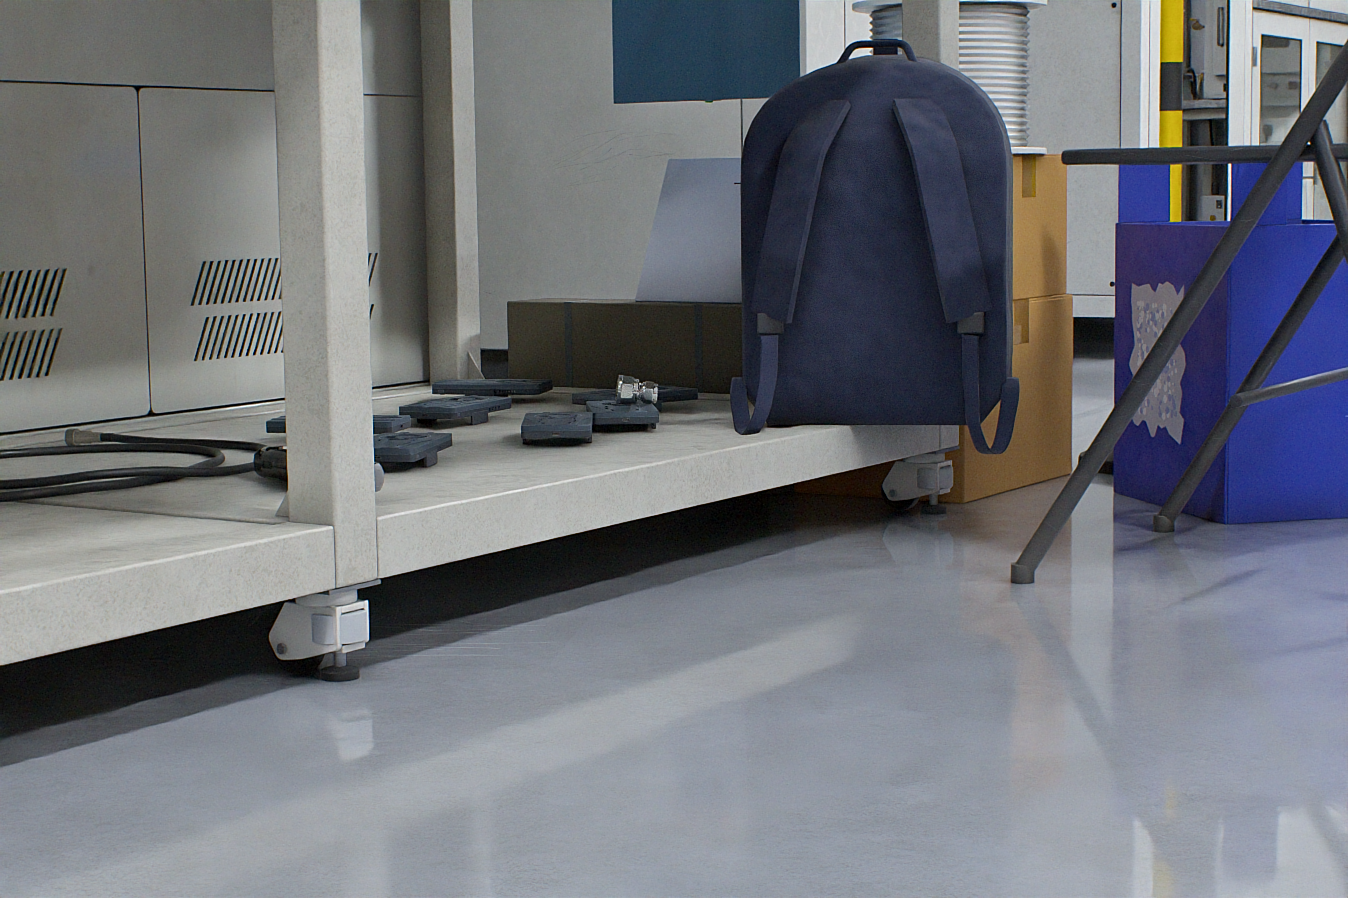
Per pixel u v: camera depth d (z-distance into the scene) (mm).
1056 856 1477
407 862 1485
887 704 1913
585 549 2754
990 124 2694
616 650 2152
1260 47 6079
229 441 2639
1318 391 2886
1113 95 5446
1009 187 2730
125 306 2919
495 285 4661
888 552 2698
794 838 1526
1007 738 1791
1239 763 1704
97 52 2859
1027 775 1679
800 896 1402
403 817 1591
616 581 2528
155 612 1824
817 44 4258
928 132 2676
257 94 3099
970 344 2683
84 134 2848
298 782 1690
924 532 2848
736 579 2529
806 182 2684
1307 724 1822
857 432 2781
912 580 2506
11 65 2747
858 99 2728
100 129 2869
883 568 2587
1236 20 5917
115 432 2821
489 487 2235
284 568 1947
